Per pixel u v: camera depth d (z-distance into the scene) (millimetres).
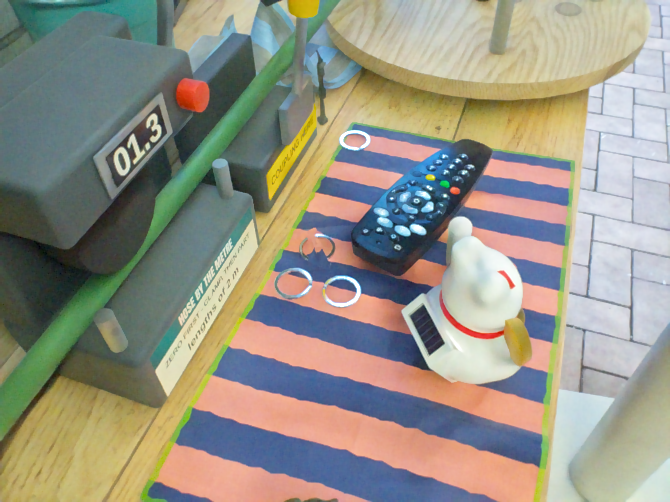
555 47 633
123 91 306
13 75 329
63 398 410
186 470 373
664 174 1768
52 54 344
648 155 1833
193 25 791
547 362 421
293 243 507
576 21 672
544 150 590
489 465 366
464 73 600
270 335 443
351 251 499
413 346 432
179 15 802
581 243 1581
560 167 570
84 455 382
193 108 334
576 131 611
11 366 429
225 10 820
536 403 399
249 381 416
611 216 1650
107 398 410
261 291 472
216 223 439
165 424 396
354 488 363
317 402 399
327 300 459
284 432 389
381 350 431
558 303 457
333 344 436
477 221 520
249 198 460
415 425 382
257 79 537
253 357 429
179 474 371
